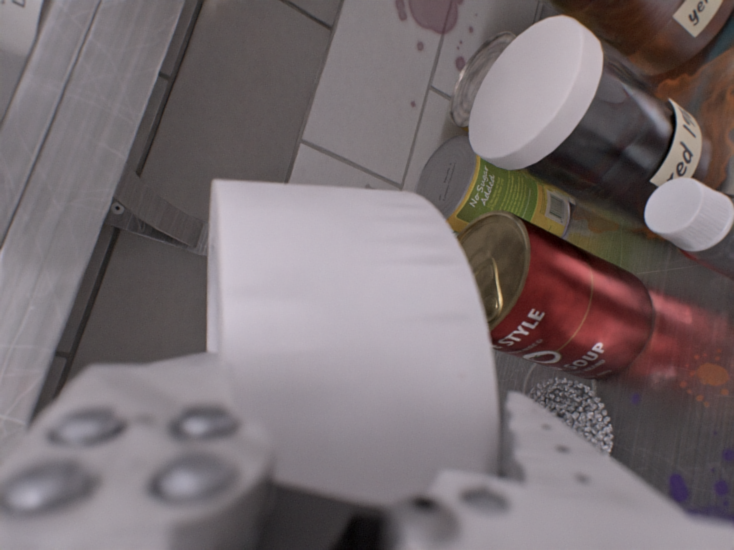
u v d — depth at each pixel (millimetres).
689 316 302
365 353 87
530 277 272
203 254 363
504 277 289
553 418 91
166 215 320
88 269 332
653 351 314
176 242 355
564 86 262
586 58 260
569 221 406
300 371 83
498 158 294
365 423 84
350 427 83
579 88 260
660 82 373
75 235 155
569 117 265
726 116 321
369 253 98
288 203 105
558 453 74
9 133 148
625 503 59
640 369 318
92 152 158
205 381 60
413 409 87
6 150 148
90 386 56
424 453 87
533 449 74
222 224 94
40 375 150
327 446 82
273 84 395
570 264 290
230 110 379
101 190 159
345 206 109
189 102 365
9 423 146
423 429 88
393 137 445
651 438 299
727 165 311
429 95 465
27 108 150
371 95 436
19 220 149
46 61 153
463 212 370
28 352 149
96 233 158
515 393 106
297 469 80
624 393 322
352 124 426
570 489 62
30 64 151
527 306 275
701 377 286
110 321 337
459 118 405
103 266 338
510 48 316
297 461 80
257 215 98
